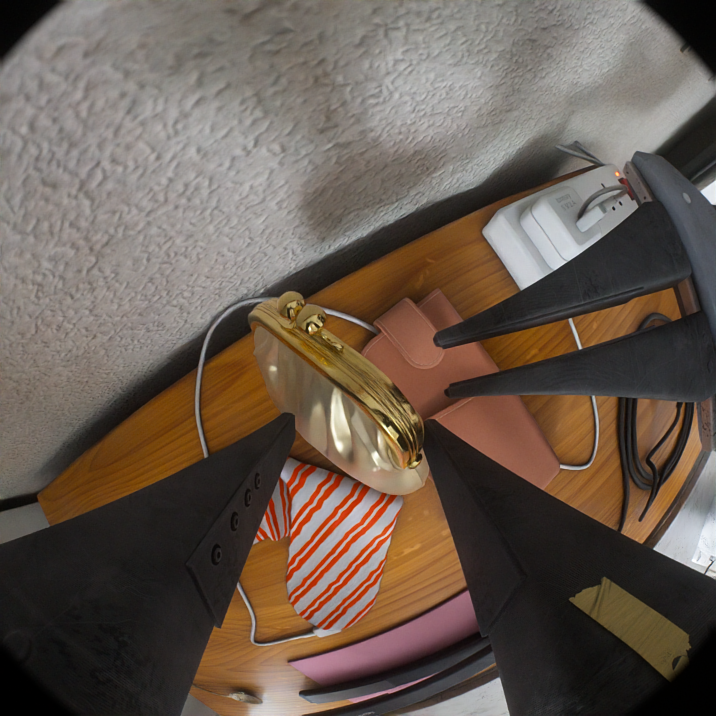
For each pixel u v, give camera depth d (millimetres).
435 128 141
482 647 166
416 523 202
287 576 195
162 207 101
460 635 182
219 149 92
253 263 189
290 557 197
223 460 73
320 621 186
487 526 51
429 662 167
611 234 82
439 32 68
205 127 78
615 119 178
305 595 192
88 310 118
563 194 157
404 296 220
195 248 140
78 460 207
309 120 101
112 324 143
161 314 172
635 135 244
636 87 104
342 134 119
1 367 81
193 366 289
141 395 266
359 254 273
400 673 166
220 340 273
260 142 100
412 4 50
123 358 184
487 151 190
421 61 85
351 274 224
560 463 204
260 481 74
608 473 201
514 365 214
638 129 219
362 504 192
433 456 100
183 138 77
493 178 246
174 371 269
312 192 153
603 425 207
